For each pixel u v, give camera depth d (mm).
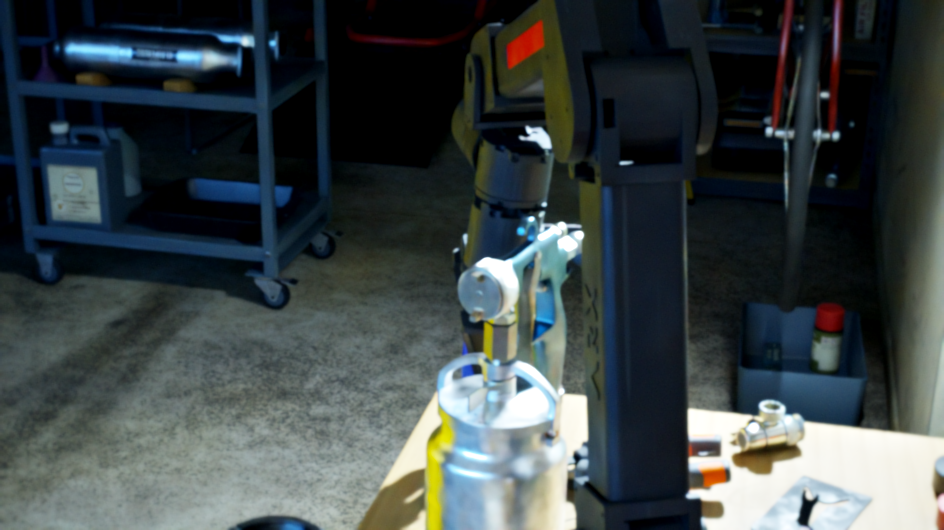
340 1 7116
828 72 5010
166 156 4629
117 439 2839
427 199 4255
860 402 2866
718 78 5113
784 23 2686
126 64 3355
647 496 813
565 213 4152
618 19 819
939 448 1201
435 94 4852
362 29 5450
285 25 6562
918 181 2874
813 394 2876
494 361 928
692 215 4149
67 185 3478
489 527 920
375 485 2683
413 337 3318
